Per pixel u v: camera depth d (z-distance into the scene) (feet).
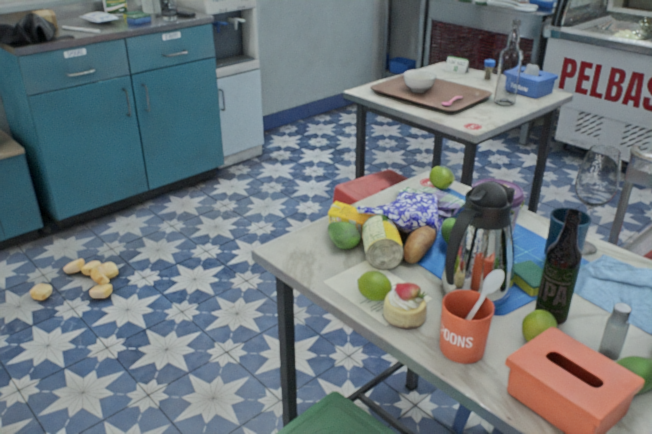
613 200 10.133
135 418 6.103
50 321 7.429
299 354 6.909
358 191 7.216
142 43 8.905
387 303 3.591
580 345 3.107
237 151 11.284
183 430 5.970
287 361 4.752
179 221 9.556
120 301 7.773
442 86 7.592
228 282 8.128
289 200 10.160
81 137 8.801
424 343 3.466
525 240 4.412
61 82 8.326
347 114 13.772
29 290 7.983
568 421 2.858
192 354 6.913
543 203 10.050
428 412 6.162
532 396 2.994
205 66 9.759
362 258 4.232
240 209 9.892
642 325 3.592
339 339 7.129
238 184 10.687
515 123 6.647
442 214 4.617
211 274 8.291
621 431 2.917
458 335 3.223
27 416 6.129
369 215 4.386
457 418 5.880
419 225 4.248
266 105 12.701
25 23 8.084
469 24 12.211
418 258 4.103
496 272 3.290
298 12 12.379
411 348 3.430
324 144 12.263
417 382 6.417
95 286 7.875
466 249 3.600
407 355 3.384
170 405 6.251
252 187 10.584
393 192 5.105
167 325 7.358
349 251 4.311
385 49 14.181
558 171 11.120
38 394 6.388
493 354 3.386
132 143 9.385
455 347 3.274
